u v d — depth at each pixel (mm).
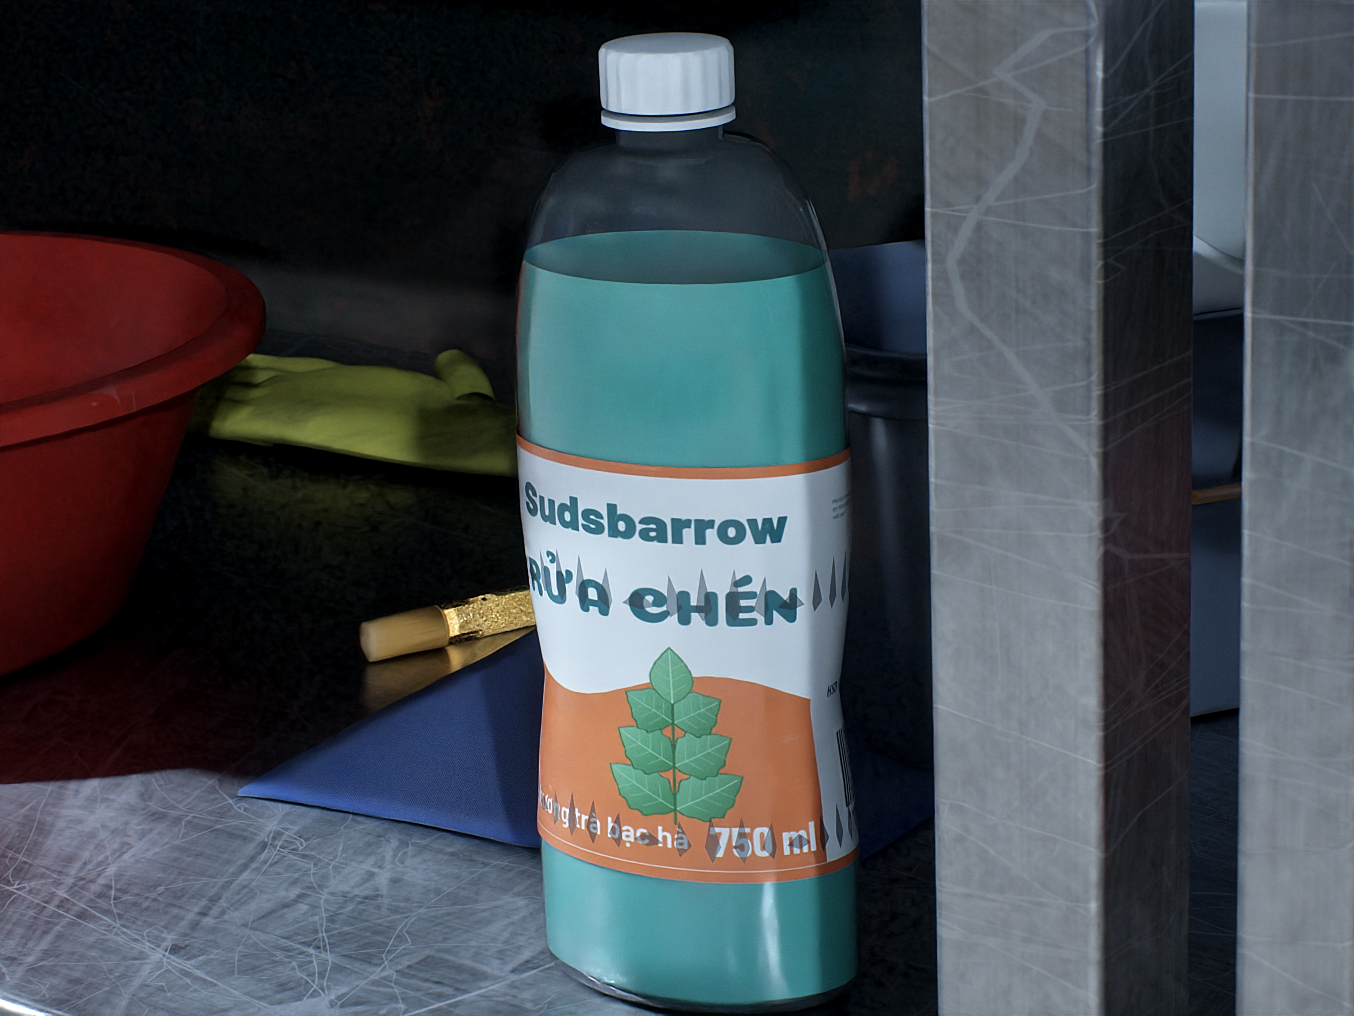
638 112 815
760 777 849
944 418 666
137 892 965
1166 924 699
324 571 1245
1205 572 1044
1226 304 996
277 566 1253
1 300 1310
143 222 1671
